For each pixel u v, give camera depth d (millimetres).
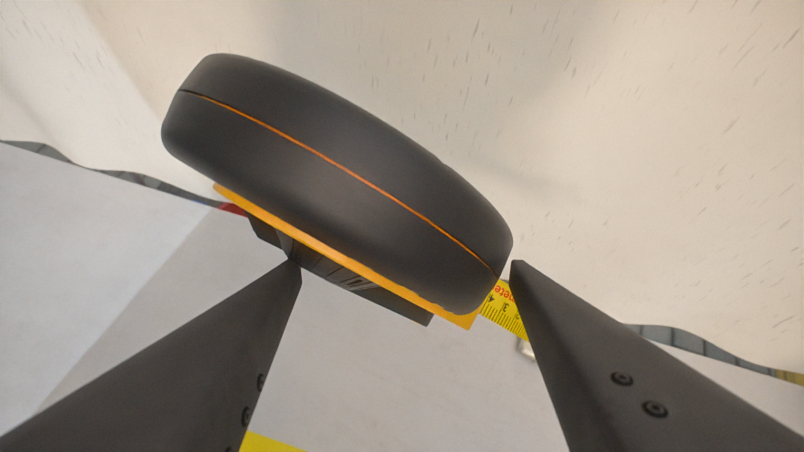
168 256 502
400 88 320
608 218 378
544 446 415
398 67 306
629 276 418
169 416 76
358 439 410
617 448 73
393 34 287
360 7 279
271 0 297
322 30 301
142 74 392
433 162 106
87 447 69
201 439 76
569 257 443
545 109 298
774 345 432
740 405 79
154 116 442
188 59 366
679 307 444
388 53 300
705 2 223
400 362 451
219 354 94
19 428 73
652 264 391
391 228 103
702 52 245
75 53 409
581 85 277
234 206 1323
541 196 373
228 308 113
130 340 448
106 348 443
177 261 499
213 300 476
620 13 235
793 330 405
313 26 301
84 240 507
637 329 1438
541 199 377
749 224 320
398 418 422
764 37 228
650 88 270
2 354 434
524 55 270
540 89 286
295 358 448
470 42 272
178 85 393
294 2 291
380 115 349
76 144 526
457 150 350
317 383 435
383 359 452
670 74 260
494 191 381
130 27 349
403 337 465
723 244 344
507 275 499
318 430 413
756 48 233
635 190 343
